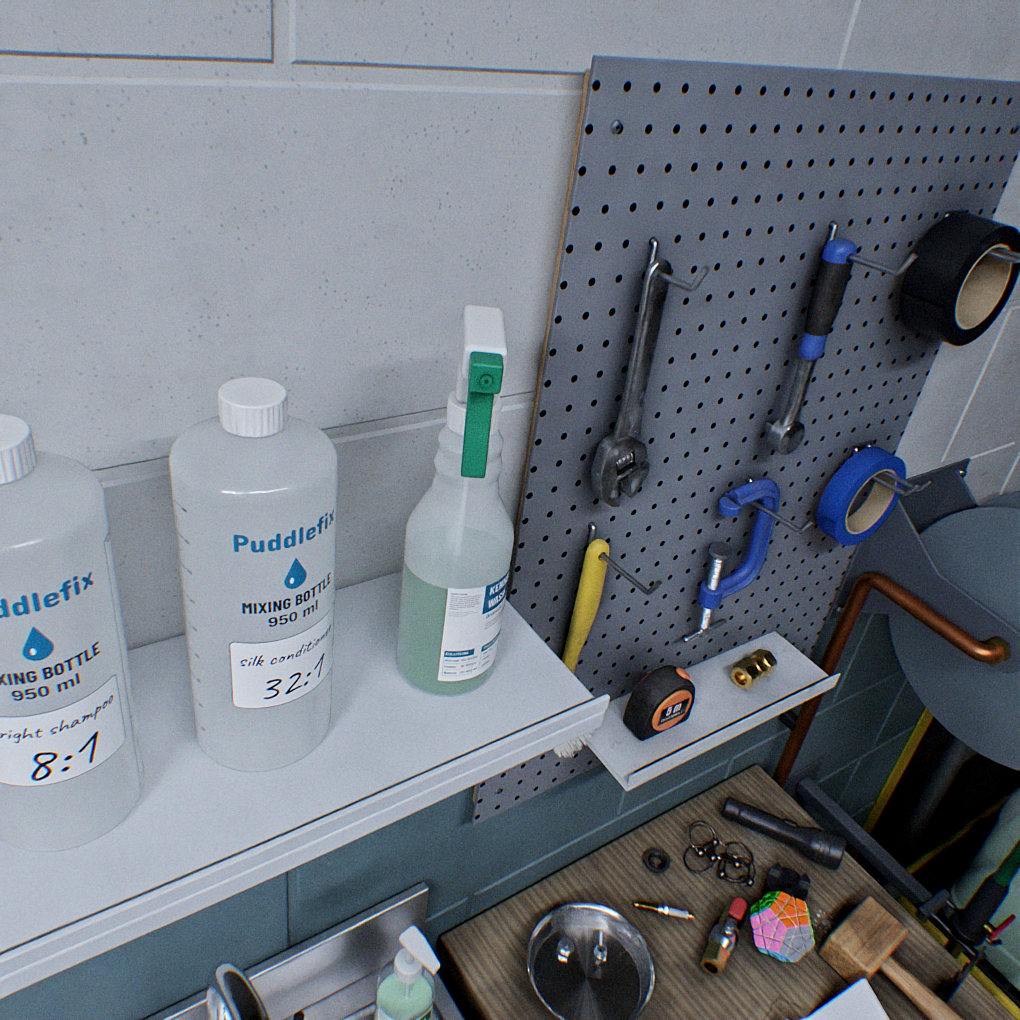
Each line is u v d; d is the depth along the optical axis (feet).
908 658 3.974
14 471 1.269
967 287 2.954
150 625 2.028
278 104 1.596
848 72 2.243
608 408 2.394
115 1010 2.684
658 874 3.928
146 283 1.630
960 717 3.824
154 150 1.521
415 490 2.263
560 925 3.606
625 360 2.333
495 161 1.901
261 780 1.775
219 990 2.140
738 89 2.071
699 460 2.762
